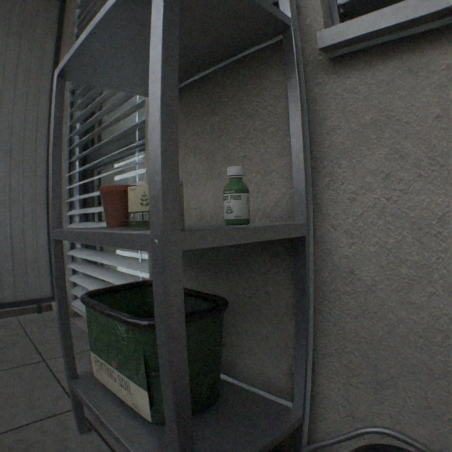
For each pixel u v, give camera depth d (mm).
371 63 444
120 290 736
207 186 733
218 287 719
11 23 1488
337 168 503
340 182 501
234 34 539
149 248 340
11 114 1534
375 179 457
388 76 427
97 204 1642
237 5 447
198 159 753
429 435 386
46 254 1703
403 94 414
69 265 1598
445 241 384
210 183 725
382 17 382
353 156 482
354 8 490
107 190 620
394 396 431
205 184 738
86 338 1326
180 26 503
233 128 667
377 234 459
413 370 412
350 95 476
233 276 684
